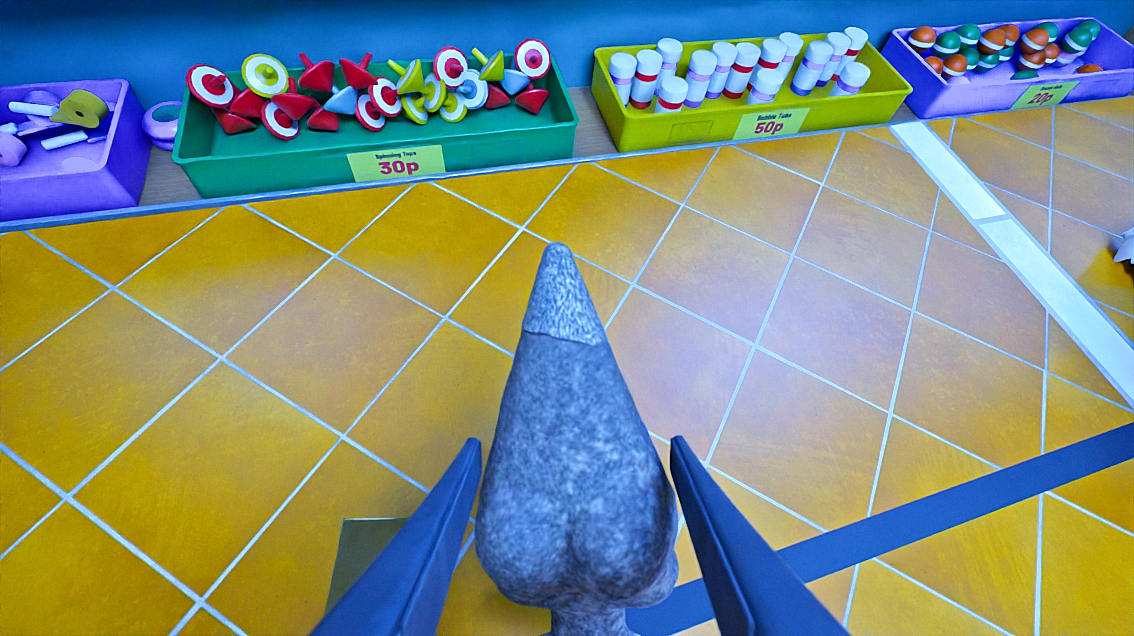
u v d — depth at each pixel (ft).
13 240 1.153
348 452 0.976
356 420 1.010
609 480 0.543
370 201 1.315
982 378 1.204
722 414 1.092
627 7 1.860
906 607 0.924
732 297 1.261
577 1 1.795
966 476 1.070
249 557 0.868
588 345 0.549
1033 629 0.925
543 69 1.823
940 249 1.419
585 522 0.529
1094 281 1.409
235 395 1.014
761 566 0.378
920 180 1.569
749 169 1.521
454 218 1.311
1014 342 1.270
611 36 1.937
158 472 0.926
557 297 0.543
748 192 1.468
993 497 1.050
